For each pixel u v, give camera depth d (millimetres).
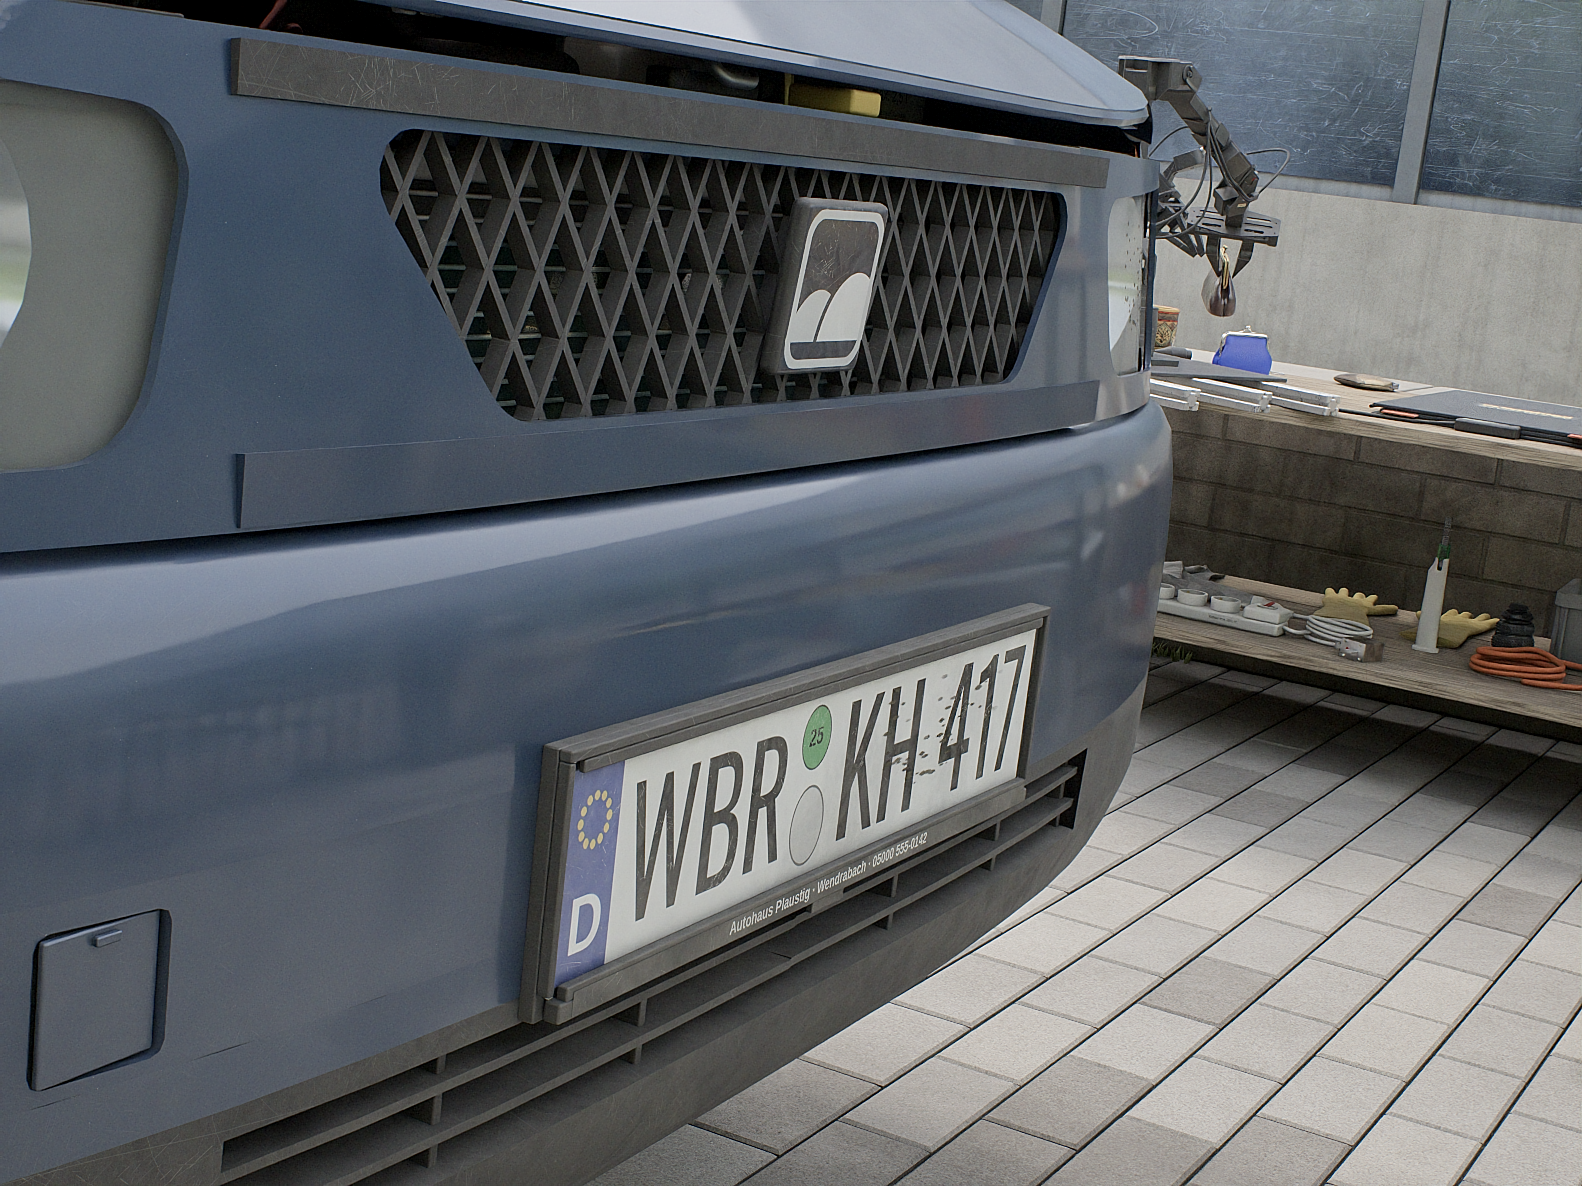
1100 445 1589
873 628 1262
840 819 1249
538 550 990
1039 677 1457
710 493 1128
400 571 915
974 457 1394
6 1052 787
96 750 794
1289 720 3897
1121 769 1801
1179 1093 2235
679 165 1097
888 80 1279
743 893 1166
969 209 1387
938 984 2453
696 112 1077
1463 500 4019
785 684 1160
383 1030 942
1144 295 3470
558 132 992
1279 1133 2166
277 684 858
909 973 1437
